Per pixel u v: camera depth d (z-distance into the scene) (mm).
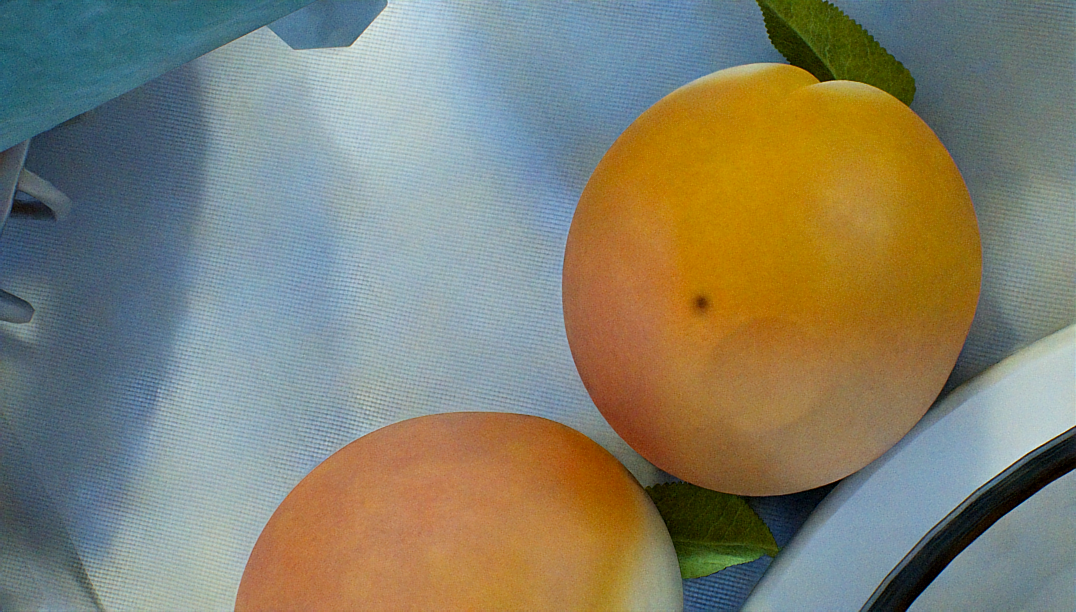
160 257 317
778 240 239
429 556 243
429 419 265
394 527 246
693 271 240
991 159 287
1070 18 288
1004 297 284
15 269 324
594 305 249
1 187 246
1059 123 286
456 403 302
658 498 284
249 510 307
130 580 310
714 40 301
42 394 319
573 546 248
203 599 307
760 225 239
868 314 242
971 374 283
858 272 241
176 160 320
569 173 302
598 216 251
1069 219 283
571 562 247
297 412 308
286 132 316
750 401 243
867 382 245
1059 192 284
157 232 318
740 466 251
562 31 307
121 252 319
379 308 307
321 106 315
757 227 239
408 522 246
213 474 310
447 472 251
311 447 306
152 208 319
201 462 310
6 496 318
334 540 247
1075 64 287
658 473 292
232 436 310
